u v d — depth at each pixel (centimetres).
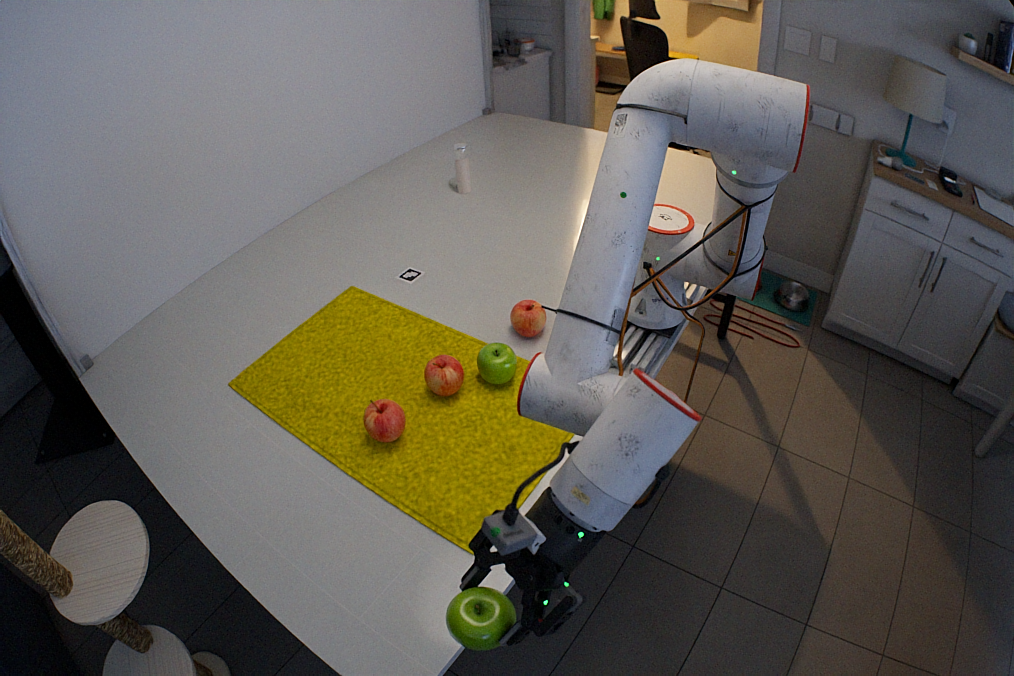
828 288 238.6
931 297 170.0
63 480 173.9
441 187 164.7
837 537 147.1
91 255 105.1
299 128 146.4
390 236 144.1
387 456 90.6
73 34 75.7
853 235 187.5
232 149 130.1
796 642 124.3
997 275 143.5
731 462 173.6
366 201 161.3
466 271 129.7
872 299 190.6
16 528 65.4
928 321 176.9
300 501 84.5
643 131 58.2
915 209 156.2
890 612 123.9
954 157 159.2
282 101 136.8
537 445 91.0
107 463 181.5
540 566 51.5
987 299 152.1
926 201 151.2
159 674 93.3
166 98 105.9
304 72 138.2
